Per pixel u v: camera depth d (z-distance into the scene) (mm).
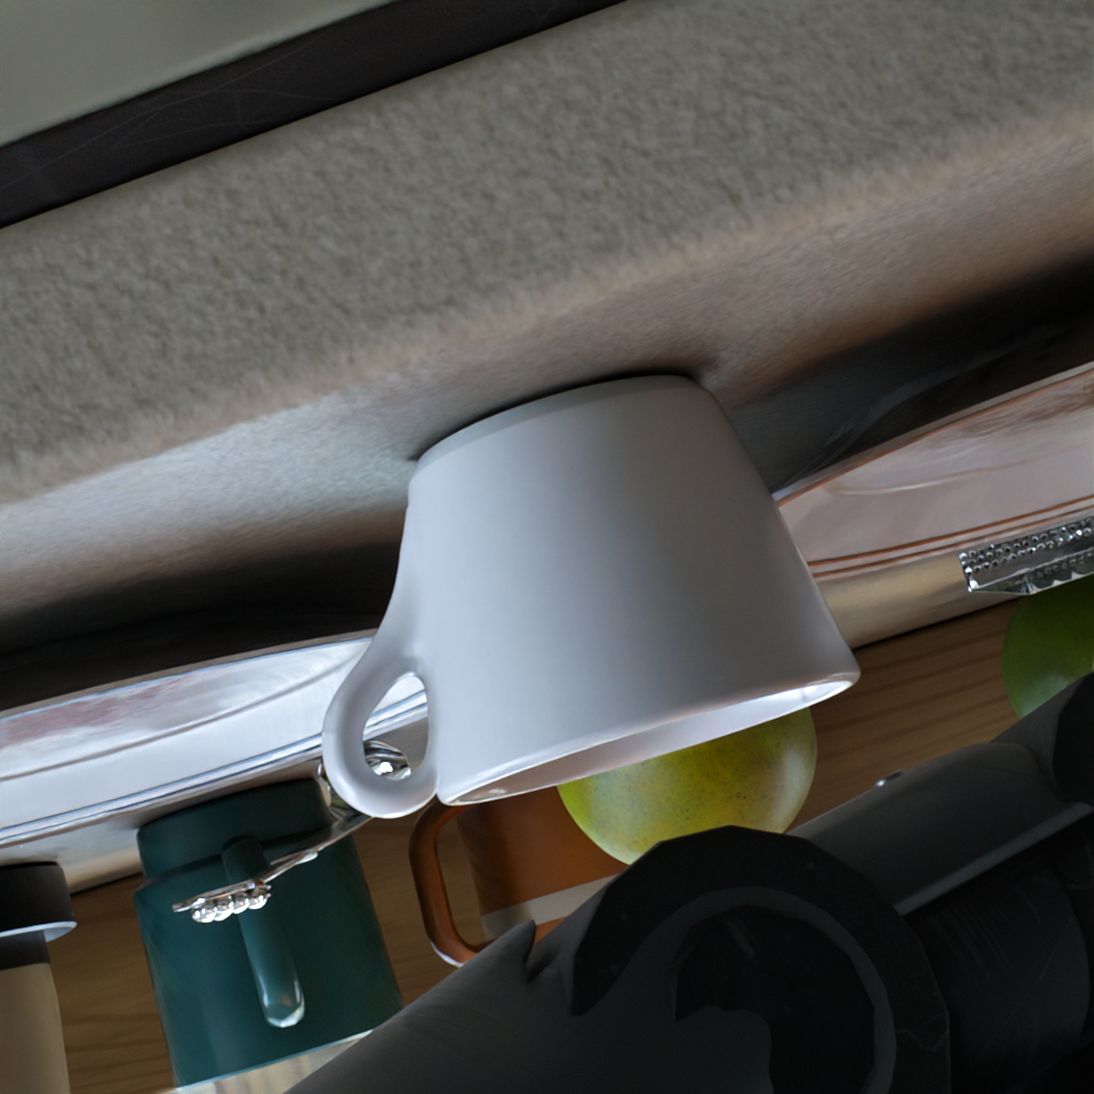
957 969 128
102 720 467
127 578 363
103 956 937
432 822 762
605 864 763
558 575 310
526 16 304
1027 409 428
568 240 283
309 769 737
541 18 304
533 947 131
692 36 283
